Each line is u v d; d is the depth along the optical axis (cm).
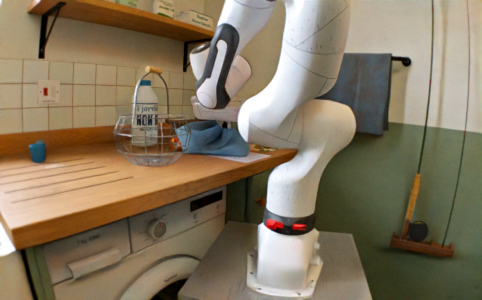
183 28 111.9
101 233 55.1
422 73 92.9
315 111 55.3
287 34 44.4
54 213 39.8
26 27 75.9
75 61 94.6
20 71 76.9
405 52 95.5
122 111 115.6
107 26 103.1
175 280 70.8
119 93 113.0
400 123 100.0
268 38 128.0
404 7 92.8
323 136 55.3
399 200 102.7
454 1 81.2
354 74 101.1
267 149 111.8
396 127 101.1
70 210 41.9
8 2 68.3
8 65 72.9
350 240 75.9
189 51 144.8
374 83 97.4
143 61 121.6
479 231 84.3
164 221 70.7
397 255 104.1
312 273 58.3
